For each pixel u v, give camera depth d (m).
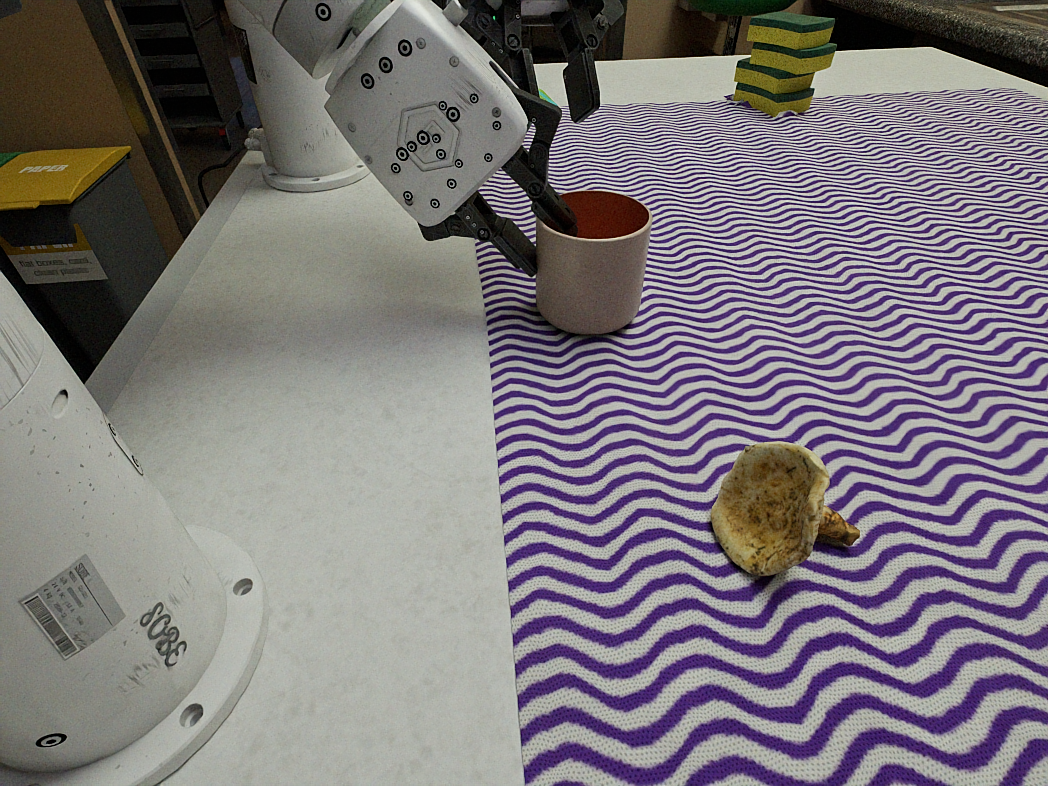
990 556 0.284
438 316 0.447
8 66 1.478
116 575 0.188
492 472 0.330
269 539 0.298
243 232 0.558
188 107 3.356
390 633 0.260
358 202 0.606
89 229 1.404
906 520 0.300
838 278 0.478
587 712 0.234
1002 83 0.898
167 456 0.343
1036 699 0.235
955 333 0.419
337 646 0.256
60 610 0.173
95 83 1.524
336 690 0.243
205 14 2.987
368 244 0.536
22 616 0.165
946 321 0.431
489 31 0.381
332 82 0.334
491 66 0.362
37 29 1.434
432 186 0.368
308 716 0.235
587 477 0.325
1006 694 0.236
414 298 0.467
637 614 0.264
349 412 0.368
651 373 0.391
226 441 0.351
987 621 0.259
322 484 0.325
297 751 0.226
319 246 0.535
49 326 1.591
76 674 0.187
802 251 0.512
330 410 0.370
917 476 0.322
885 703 0.235
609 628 0.260
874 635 0.256
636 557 0.286
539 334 0.426
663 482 0.321
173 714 0.227
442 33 0.319
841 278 0.478
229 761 0.224
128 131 1.609
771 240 0.528
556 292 0.400
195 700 0.231
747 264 0.497
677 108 0.826
